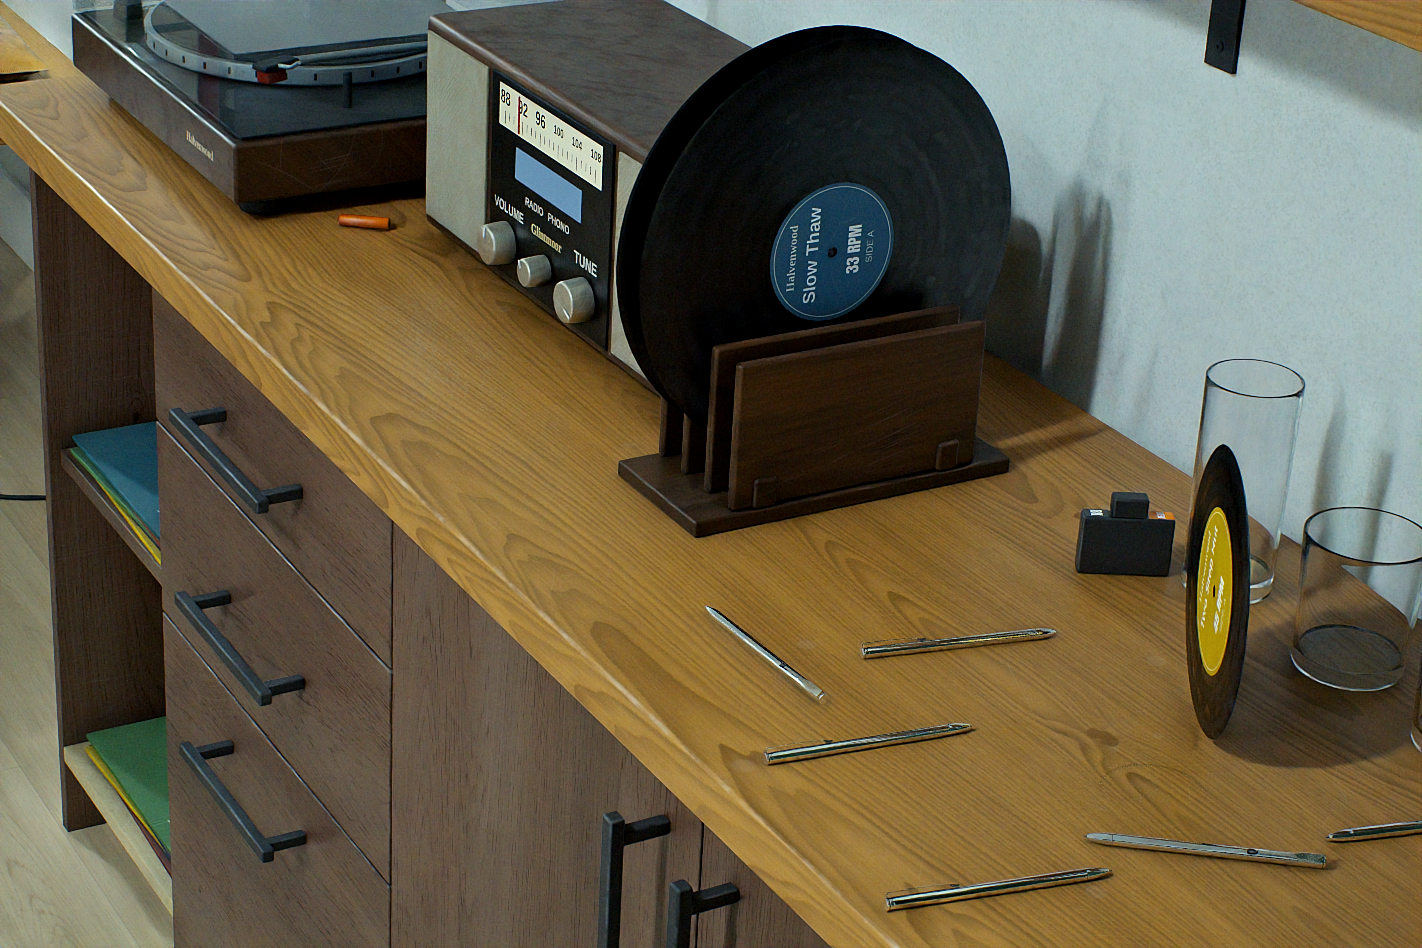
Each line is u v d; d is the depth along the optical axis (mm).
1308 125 1899
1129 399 2122
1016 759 1670
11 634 3466
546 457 2017
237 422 2309
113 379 2888
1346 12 1561
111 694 3034
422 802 2098
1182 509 1994
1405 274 1843
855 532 1933
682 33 2307
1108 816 1617
